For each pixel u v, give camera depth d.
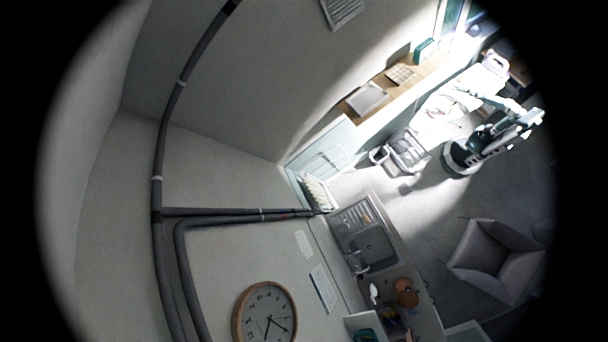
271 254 0.667
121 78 0.257
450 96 0.860
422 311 0.883
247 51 0.438
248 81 0.559
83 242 0.167
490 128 0.709
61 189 0.108
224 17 0.279
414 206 1.691
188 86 0.451
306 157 1.419
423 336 0.824
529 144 0.785
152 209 0.322
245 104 0.662
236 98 0.610
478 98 0.642
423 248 1.569
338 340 0.636
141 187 0.342
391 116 1.309
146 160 0.388
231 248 0.517
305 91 0.733
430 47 0.499
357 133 1.381
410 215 1.711
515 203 0.917
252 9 0.307
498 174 1.063
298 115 0.885
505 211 0.993
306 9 0.353
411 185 1.730
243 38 0.387
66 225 0.123
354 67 0.672
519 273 0.559
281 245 0.763
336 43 0.517
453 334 1.052
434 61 0.550
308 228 1.124
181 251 0.333
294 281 0.679
